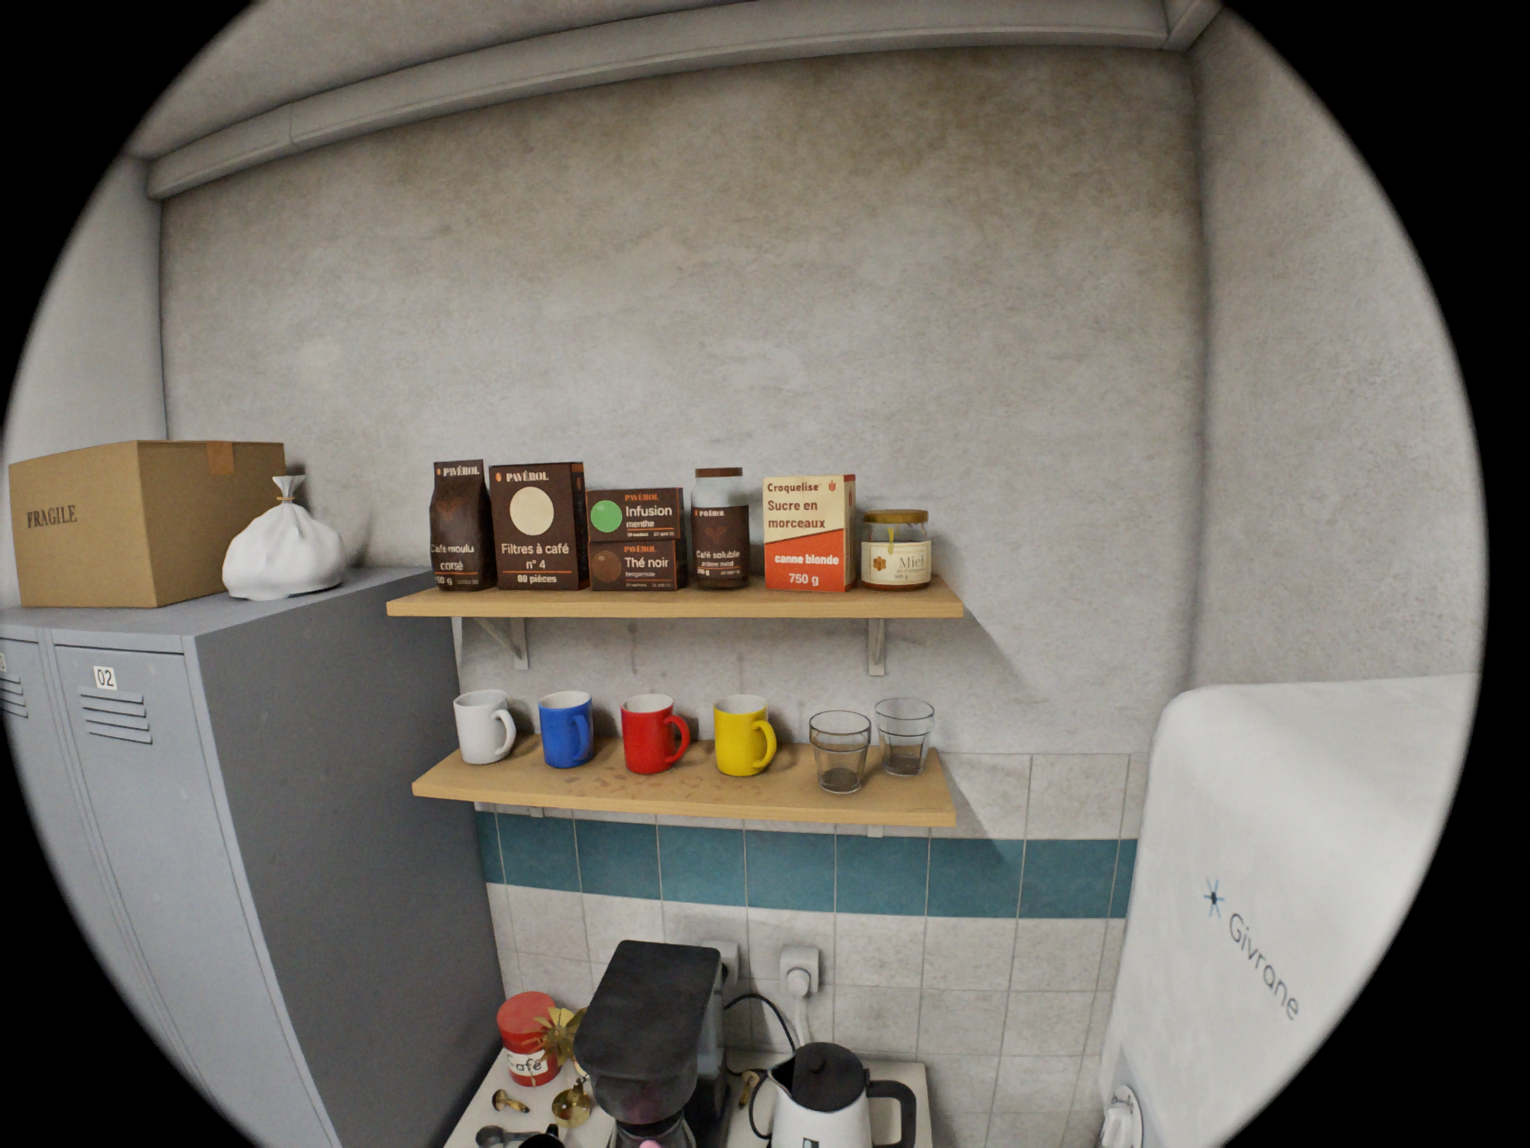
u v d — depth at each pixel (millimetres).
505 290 978
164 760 647
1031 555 922
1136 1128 352
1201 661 873
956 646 960
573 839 1115
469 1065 1058
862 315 905
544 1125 975
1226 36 655
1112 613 917
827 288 907
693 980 911
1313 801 261
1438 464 446
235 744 656
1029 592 931
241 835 654
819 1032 1106
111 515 751
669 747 938
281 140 950
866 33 802
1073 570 916
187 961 706
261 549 793
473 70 887
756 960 1100
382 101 915
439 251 984
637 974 925
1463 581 418
